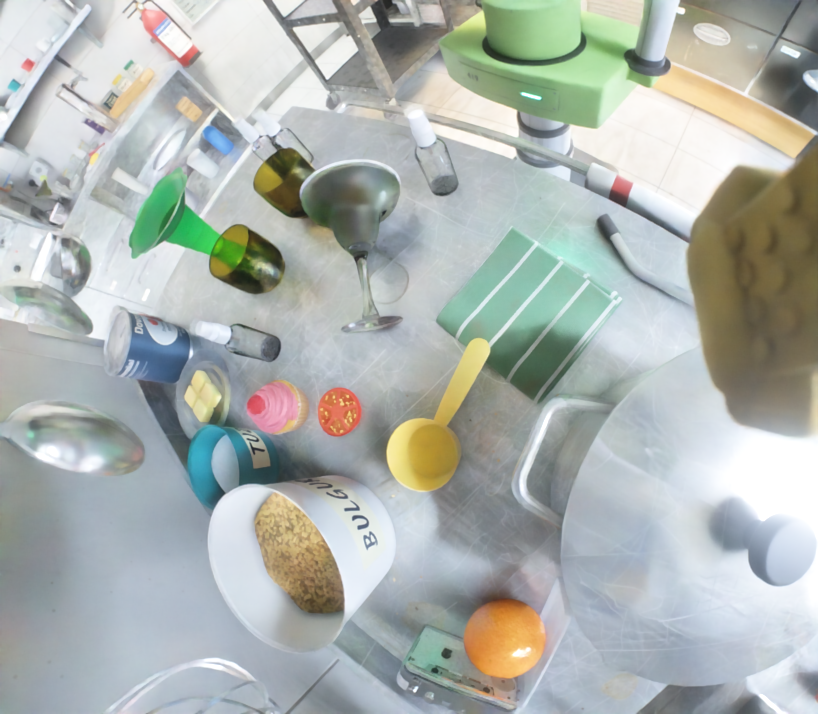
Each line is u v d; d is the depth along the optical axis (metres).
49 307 0.159
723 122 1.068
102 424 0.128
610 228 0.302
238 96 1.757
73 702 0.093
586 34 0.423
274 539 0.290
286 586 0.275
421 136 0.288
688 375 0.157
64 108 0.942
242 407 0.410
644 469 0.152
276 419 0.335
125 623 0.165
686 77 1.020
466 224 0.364
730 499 0.128
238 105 1.804
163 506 0.309
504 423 0.316
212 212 0.518
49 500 0.193
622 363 0.293
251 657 0.218
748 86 0.835
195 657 0.183
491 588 0.288
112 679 0.122
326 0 1.037
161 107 1.380
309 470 0.365
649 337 0.289
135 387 0.430
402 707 0.237
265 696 0.075
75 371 0.354
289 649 0.208
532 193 0.348
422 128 0.278
